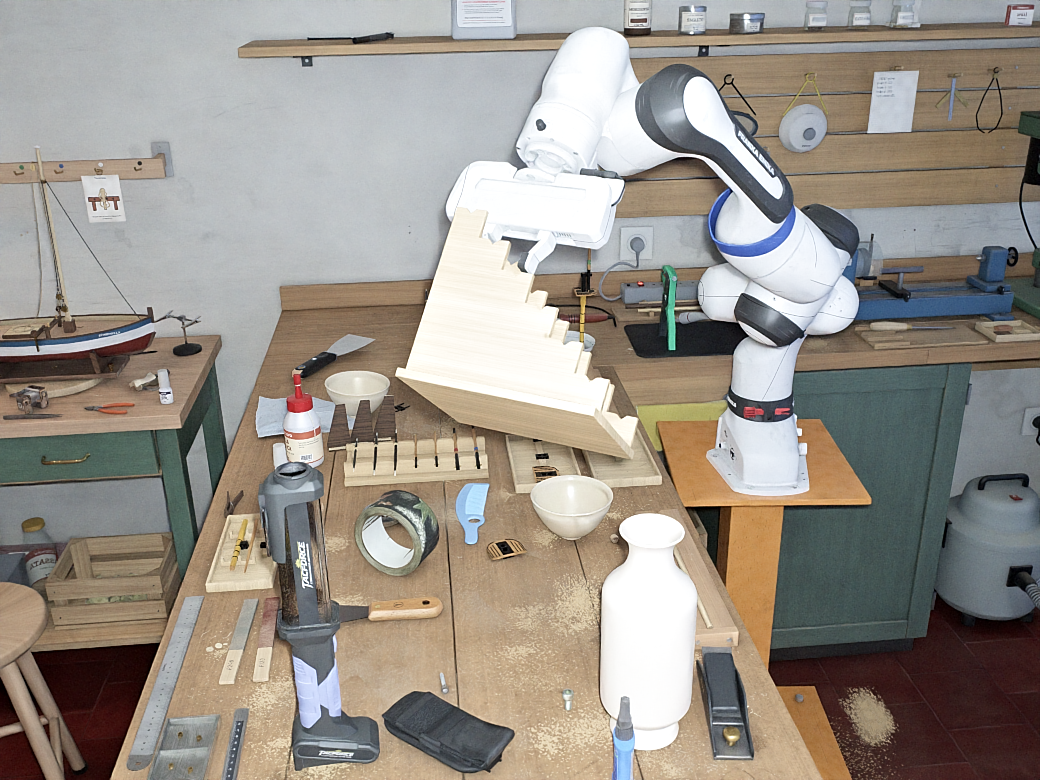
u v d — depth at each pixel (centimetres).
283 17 228.1
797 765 107.3
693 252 259.1
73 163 224.4
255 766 108.5
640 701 105.5
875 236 262.3
